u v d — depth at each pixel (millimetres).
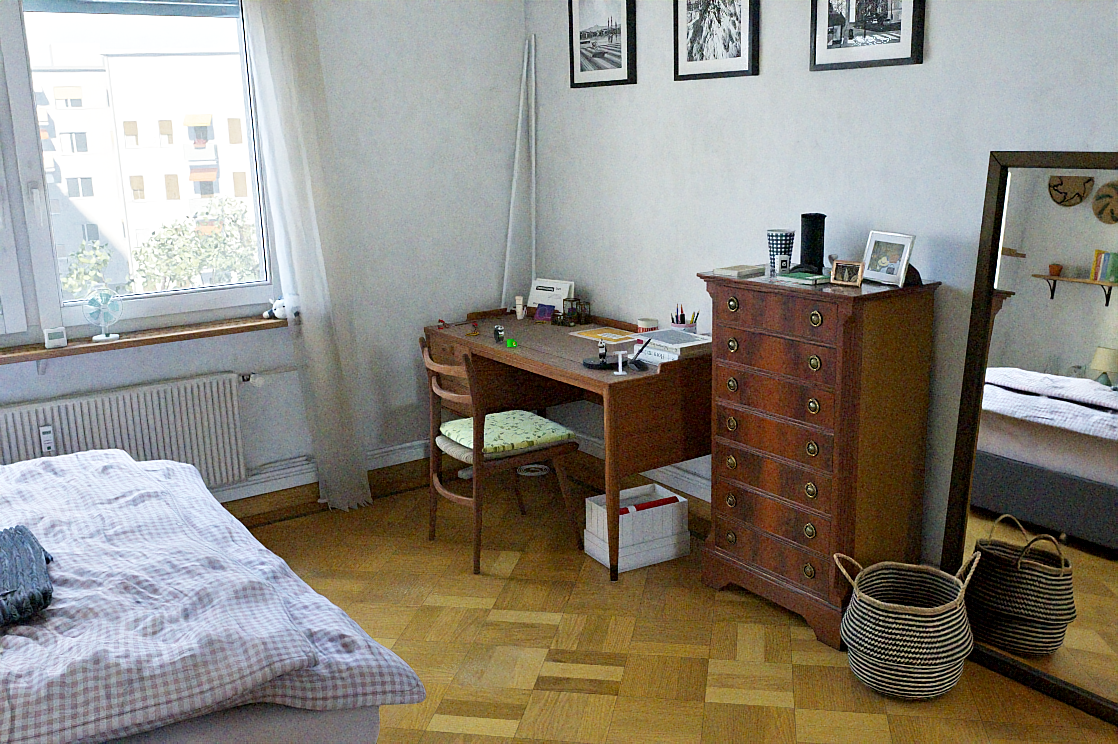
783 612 3564
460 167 4905
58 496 2780
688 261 4273
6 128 3848
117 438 4114
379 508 4640
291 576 2512
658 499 4119
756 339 3400
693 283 4268
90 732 1741
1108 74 2785
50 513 2625
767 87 3779
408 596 3764
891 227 3430
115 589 2173
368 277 4738
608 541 3802
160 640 1981
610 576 3832
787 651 3304
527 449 3980
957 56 3140
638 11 4290
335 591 3821
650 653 3315
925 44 3223
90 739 1820
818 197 3663
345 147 4571
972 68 3106
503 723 2951
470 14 4799
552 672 3217
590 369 3843
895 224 3416
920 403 3324
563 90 4797
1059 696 2983
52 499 2767
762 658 3265
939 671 2948
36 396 4041
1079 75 2849
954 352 3306
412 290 4874
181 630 2003
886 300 3141
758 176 3882
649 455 3807
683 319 4096
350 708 2014
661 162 4316
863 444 3197
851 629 3047
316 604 2274
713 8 3905
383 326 4822
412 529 4388
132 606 2128
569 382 3850
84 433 4048
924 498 3487
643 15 4269
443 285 4962
